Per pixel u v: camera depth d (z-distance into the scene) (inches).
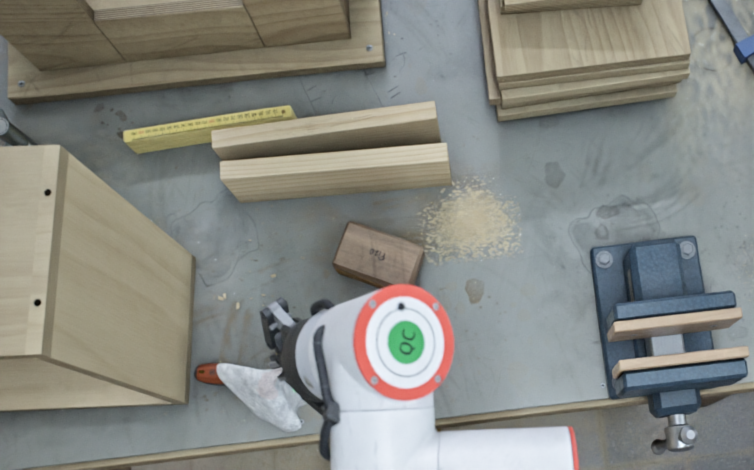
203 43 40.49
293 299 39.36
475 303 39.39
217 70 41.22
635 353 38.08
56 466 37.68
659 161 41.10
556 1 37.17
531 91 38.58
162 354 35.39
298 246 39.96
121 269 31.77
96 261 29.77
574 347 38.95
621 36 37.89
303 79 41.93
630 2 37.99
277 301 27.55
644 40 37.86
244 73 41.22
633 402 38.66
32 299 26.29
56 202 27.13
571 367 38.73
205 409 38.16
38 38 38.57
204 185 40.61
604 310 38.80
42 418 38.01
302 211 40.36
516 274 39.73
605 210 40.50
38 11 36.73
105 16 37.89
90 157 40.90
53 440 37.79
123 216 32.10
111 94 41.49
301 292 39.44
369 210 40.40
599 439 69.52
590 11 38.17
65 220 27.67
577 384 38.55
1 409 37.50
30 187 27.13
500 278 39.68
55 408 37.59
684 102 41.82
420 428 21.02
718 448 69.44
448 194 40.63
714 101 41.84
